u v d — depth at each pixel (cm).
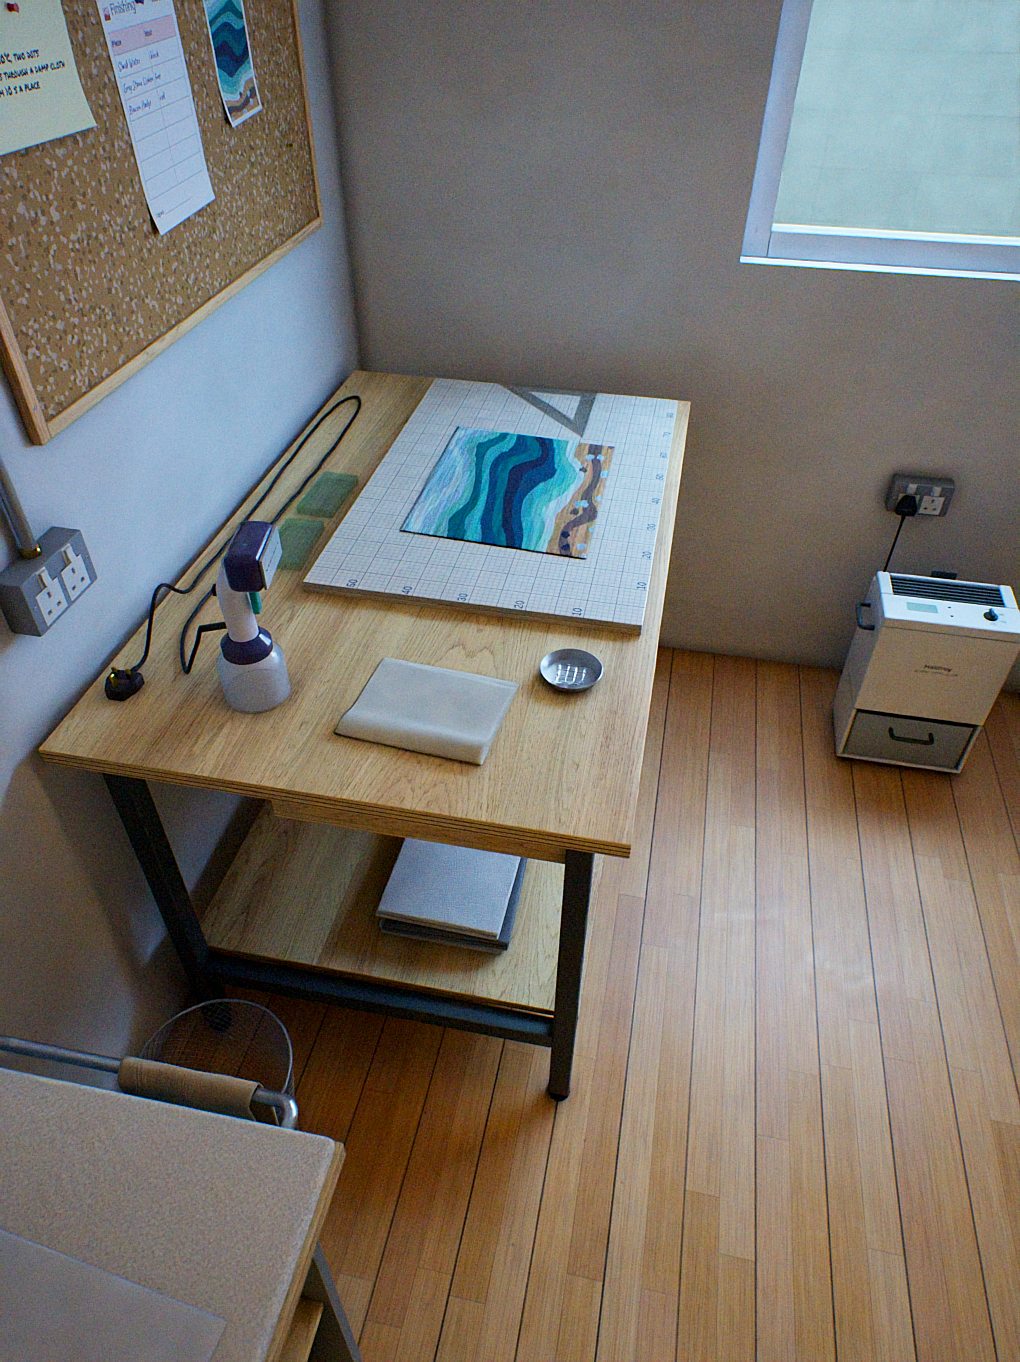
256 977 174.0
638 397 219.8
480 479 188.5
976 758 253.2
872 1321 154.3
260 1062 186.3
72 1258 80.5
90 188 129.2
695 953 206.1
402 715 137.8
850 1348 151.5
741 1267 159.9
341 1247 161.5
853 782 245.9
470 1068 185.7
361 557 166.8
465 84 200.3
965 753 240.8
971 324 211.4
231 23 159.1
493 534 172.7
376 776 129.1
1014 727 262.7
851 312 214.6
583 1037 190.9
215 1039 189.9
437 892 178.9
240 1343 76.1
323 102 202.0
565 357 234.9
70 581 131.1
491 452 197.4
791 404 231.3
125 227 137.9
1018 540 242.9
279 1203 83.9
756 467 244.0
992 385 219.1
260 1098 102.4
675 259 214.7
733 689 273.7
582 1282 157.9
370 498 182.7
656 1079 184.4
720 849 228.3
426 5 192.6
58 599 129.1
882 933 210.7
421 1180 169.8
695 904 216.0
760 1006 196.6
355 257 229.1
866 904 216.6
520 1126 177.3
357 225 224.0
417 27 195.4
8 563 124.8
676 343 227.1
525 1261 160.2
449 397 218.7
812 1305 155.9
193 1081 103.2
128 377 142.6
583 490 185.5
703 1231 164.0
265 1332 76.8
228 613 129.4
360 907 183.9
